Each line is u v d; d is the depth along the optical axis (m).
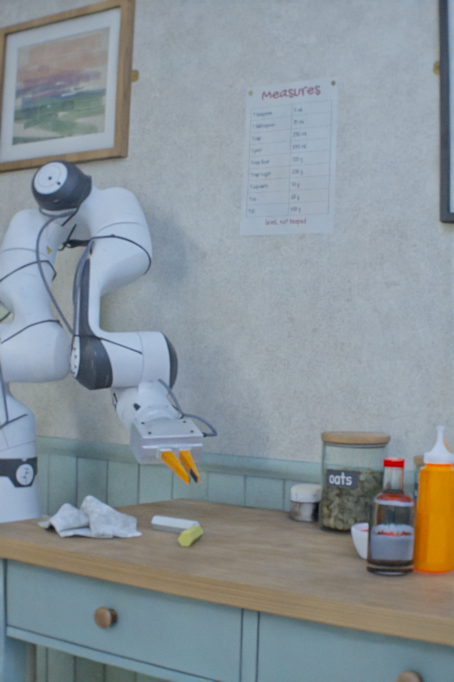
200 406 2.109
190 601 1.399
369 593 1.264
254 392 2.032
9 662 1.622
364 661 1.241
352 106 1.917
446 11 1.784
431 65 1.823
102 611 1.459
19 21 2.463
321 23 1.960
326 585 1.308
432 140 1.820
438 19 1.791
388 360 1.864
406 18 1.853
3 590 1.613
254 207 2.038
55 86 2.360
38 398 2.383
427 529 1.397
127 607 1.465
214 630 1.374
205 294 2.108
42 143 2.376
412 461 1.831
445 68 1.783
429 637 1.153
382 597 1.243
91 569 1.458
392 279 1.863
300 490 1.831
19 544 1.546
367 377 1.888
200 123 2.126
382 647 1.227
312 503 1.826
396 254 1.859
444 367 1.800
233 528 1.738
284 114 2.002
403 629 1.172
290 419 1.983
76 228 2.036
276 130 2.012
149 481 2.173
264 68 2.035
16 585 1.602
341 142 1.930
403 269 1.850
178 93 2.162
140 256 1.921
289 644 1.305
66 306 2.337
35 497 1.949
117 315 2.246
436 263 1.813
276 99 2.015
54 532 1.637
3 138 2.456
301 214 1.975
